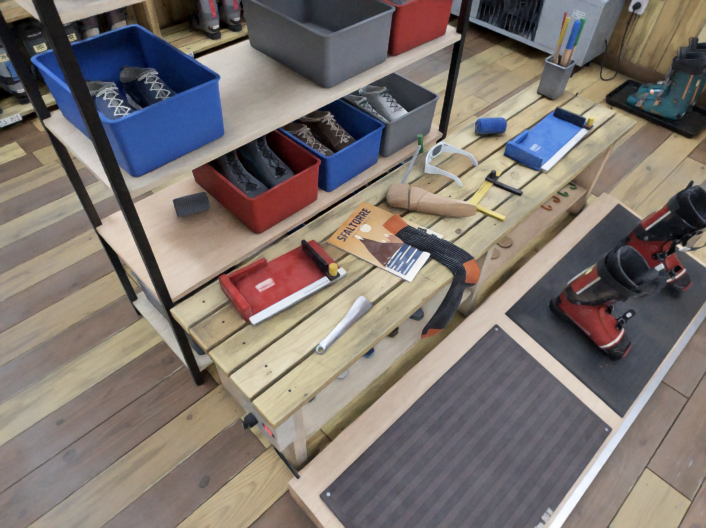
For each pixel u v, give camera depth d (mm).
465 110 2841
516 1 3089
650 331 1839
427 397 1561
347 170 1656
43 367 1713
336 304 1348
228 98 1336
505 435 1533
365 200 1625
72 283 1954
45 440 1549
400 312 1336
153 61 1300
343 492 1373
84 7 822
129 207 1097
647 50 2998
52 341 1781
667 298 1935
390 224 1538
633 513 1457
